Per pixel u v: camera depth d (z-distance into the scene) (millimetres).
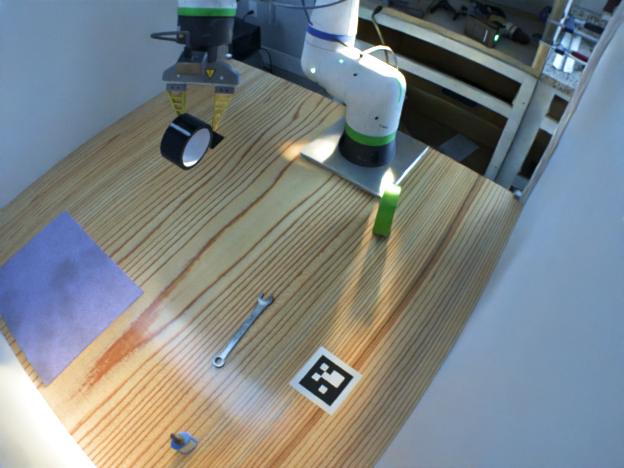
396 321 801
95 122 1111
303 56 1000
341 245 912
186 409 676
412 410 688
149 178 1024
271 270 866
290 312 808
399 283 855
